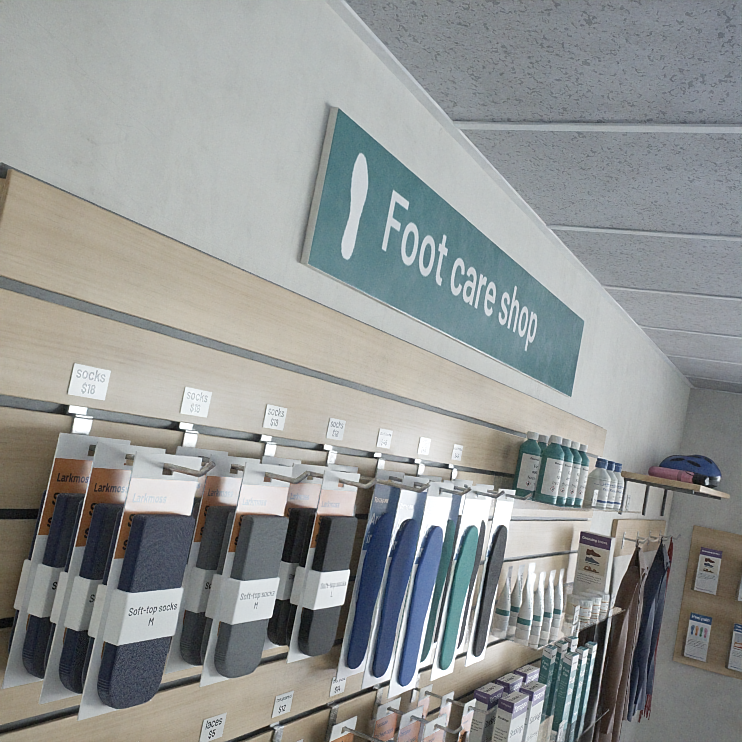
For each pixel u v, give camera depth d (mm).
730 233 1923
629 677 3562
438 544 1461
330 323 1300
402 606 1501
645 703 4073
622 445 3369
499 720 1984
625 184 1735
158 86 956
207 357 1058
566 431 2549
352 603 1437
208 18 1012
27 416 835
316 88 1222
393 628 1465
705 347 3411
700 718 4469
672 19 1106
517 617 2029
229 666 949
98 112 888
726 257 2116
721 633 4472
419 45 1305
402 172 1450
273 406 1195
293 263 1230
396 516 1425
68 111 855
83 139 876
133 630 803
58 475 844
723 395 4639
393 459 1586
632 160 1601
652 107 1367
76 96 861
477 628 1713
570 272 2439
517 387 2170
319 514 1107
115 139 912
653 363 3699
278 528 996
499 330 1959
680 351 3616
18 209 795
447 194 1652
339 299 1354
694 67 1217
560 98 1396
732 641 4414
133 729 1032
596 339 2797
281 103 1156
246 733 1276
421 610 1438
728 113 1340
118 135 915
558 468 2030
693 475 3678
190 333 1047
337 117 1253
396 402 1532
